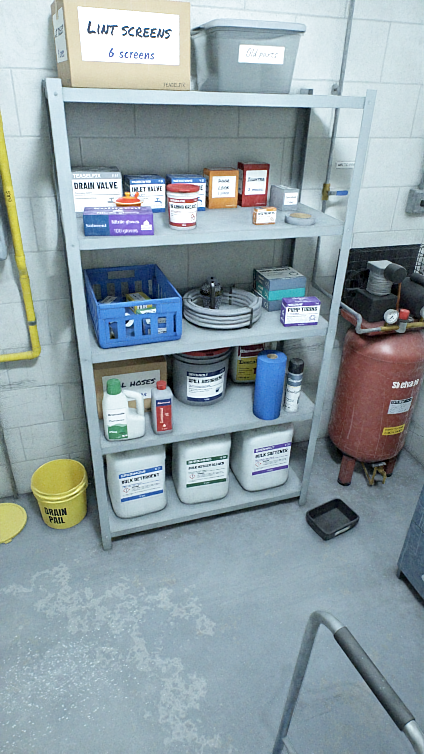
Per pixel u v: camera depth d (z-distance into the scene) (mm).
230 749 1527
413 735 756
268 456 2275
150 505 2196
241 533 2274
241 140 1936
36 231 1870
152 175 1840
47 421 2295
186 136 1867
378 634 1866
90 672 1716
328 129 2021
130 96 1339
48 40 1595
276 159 2016
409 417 2352
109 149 1808
